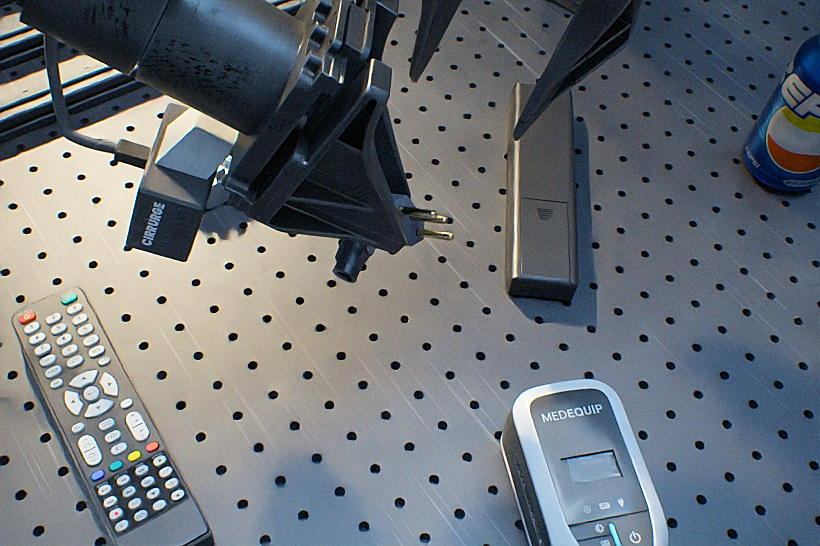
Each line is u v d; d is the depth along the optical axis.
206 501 0.496
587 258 0.612
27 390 0.527
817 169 0.630
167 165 0.418
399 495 0.506
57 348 0.521
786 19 0.776
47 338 0.524
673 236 0.628
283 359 0.550
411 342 0.564
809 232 0.639
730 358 0.574
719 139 0.686
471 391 0.547
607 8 0.382
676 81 0.720
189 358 0.546
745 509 0.516
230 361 0.547
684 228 0.633
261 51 0.360
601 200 0.642
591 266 0.608
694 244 0.625
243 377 0.541
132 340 0.551
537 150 0.635
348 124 0.358
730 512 0.514
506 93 0.699
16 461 0.501
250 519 0.492
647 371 0.564
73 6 0.335
